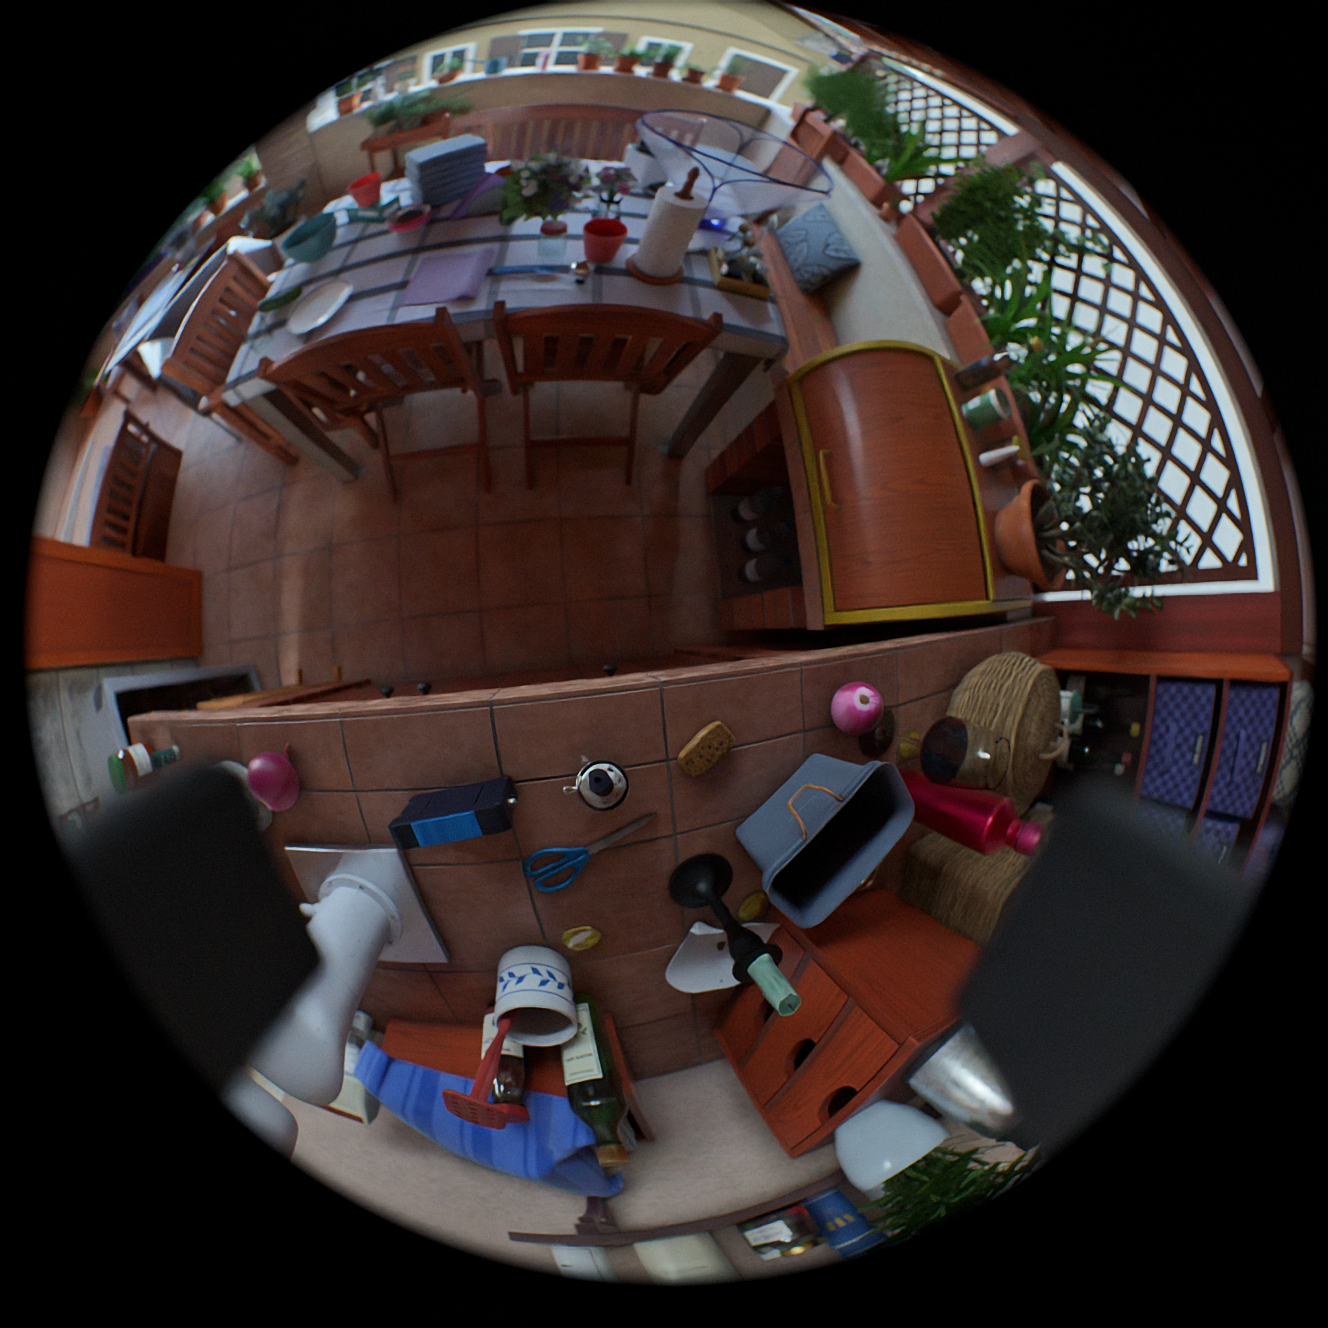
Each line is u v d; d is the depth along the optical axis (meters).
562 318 0.560
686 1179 0.191
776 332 0.787
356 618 1.179
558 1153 0.165
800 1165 0.189
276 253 0.390
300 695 0.738
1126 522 0.379
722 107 0.788
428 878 0.377
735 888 0.496
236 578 0.976
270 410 0.562
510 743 0.413
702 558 1.563
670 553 1.525
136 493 0.482
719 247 0.747
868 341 0.677
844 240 0.955
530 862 0.412
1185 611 0.366
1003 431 0.759
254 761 0.265
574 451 1.412
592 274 0.615
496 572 1.339
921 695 0.595
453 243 0.545
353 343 0.436
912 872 0.604
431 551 1.265
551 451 1.386
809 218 0.987
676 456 1.521
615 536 1.463
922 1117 0.135
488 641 1.333
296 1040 0.084
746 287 0.737
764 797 0.505
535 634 1.383
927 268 0.751
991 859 0.469
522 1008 0.355
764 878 0.367
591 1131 0.206
